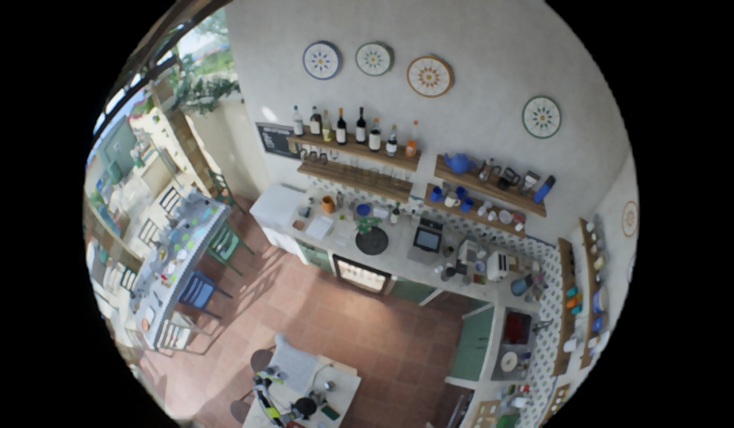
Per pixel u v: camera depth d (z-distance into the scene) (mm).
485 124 1173
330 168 1938
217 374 1793
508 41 680
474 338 1812
